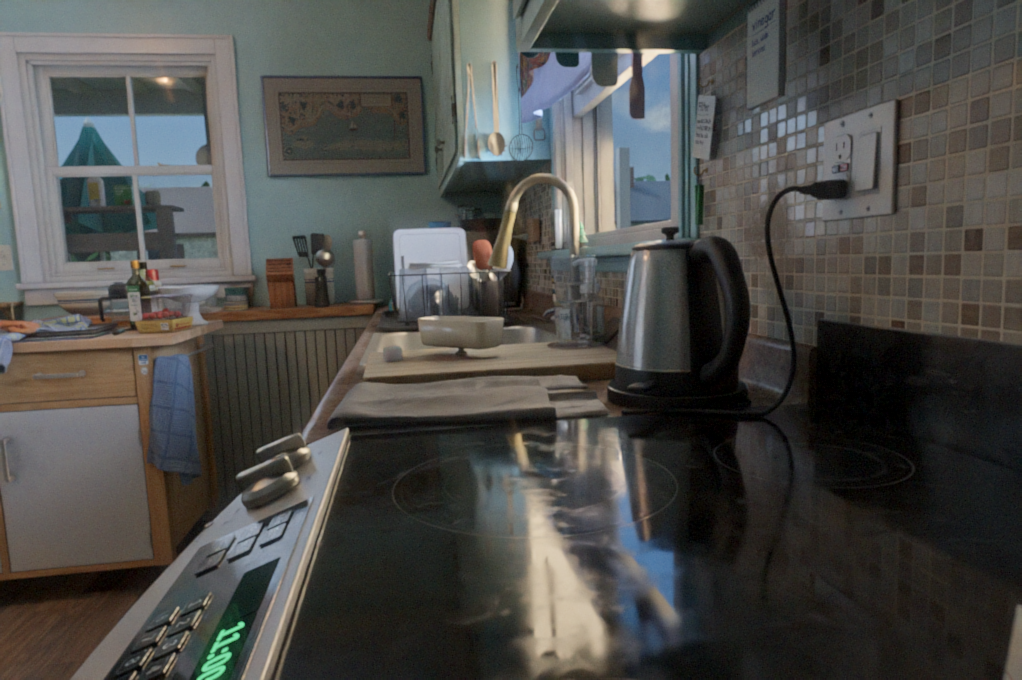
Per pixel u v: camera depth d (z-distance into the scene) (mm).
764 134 917
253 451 3012
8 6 2942
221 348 2931
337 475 612
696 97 1107
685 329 818
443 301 2030
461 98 2122
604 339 1473
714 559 411
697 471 579
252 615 353
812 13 798
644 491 534
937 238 630
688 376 819
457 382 968
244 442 2991
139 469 2262
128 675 339
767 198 918
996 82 559
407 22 3198
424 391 943
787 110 860
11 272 3063
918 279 656
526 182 1649
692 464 599
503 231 1673
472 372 1023
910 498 499
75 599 2310
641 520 476
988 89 567
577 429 736
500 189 3271
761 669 301
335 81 3164
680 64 1143
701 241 799
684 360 819
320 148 3187
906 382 670
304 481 587
